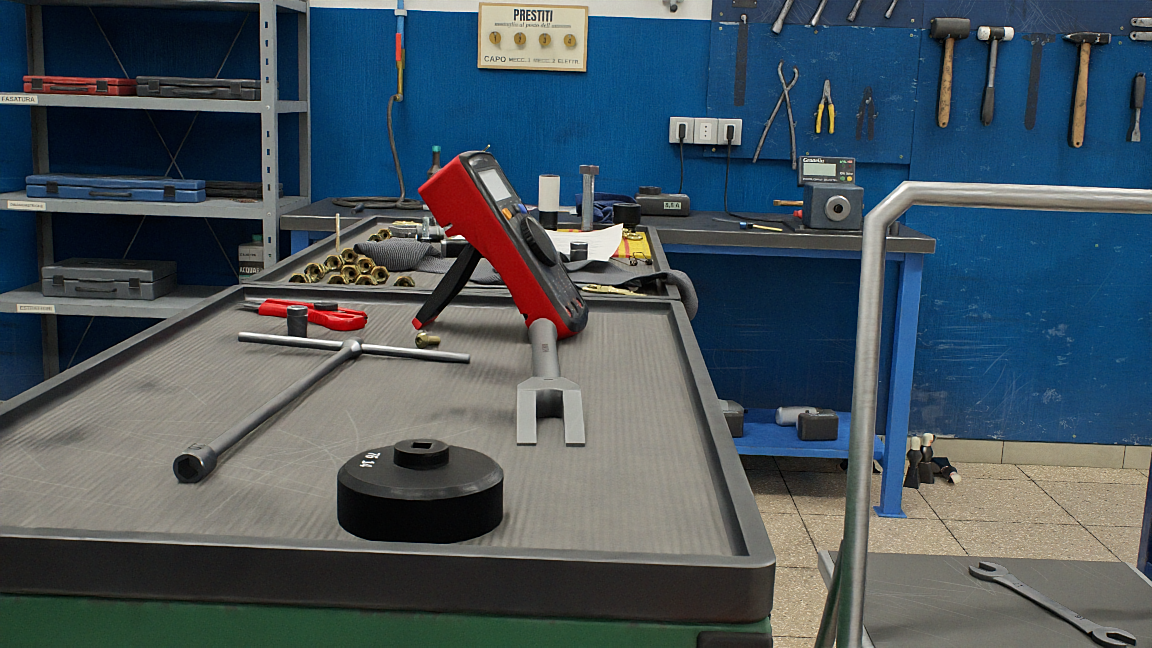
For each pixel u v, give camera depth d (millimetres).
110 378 861
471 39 3730
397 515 563
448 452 599
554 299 1024
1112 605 1201
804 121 3737
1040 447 3923
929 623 1145
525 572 524
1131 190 1115
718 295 3866
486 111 3772
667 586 524
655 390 881
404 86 3763
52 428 733
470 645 538
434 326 1090
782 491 3586
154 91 3433
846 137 3743
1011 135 3730
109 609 539
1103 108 3708
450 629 537
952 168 3754
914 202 1120
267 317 1105
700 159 3785
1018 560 1313
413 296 1194
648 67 3734
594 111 3764
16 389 3982
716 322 3884
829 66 3703
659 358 989
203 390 836
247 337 958
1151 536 1673
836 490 3612
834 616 1218
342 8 3721
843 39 3687
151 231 3870
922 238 3220
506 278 1028
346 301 1195
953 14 3665
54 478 642
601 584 525
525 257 1020
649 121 3766
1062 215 3774
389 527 565
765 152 3758
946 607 1183
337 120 3788
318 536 573
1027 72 3692
